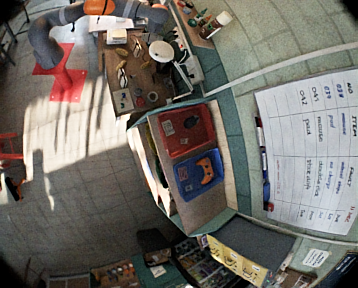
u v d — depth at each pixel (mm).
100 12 383
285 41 291
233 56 524
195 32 527
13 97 681
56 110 1070
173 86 951
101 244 1206
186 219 705
